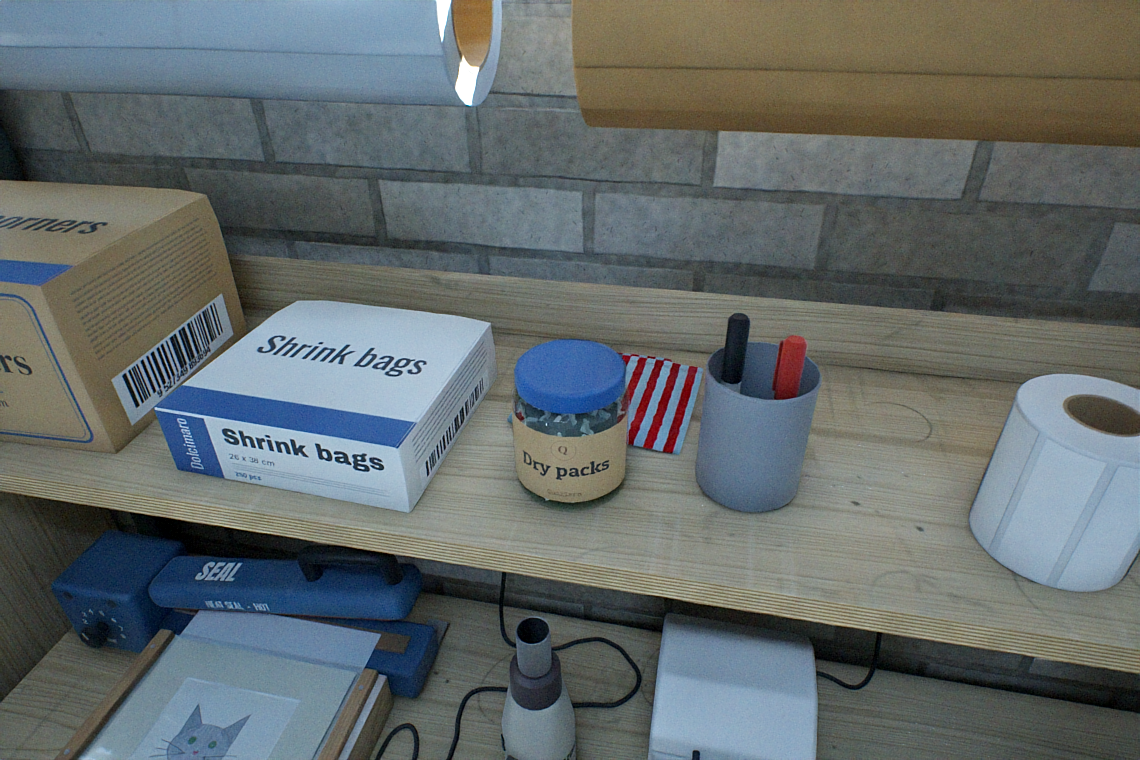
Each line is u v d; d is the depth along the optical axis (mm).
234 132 746
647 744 875
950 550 487
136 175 800
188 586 917
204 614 967
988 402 630
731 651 812
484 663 971
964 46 363
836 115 411
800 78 391
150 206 634
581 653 982
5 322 528
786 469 498
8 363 550
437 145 707
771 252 694
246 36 448
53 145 802
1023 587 460
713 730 762
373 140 718
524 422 531
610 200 700
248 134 744
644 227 707
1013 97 377
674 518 516
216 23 447
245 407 533
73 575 945
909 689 931
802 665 796
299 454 521
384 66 444
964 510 519
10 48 487
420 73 443
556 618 1031
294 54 450
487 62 506
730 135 644
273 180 767
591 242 728
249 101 724
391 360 585
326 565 899
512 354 708
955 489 537
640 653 981
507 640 994
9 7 468
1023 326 623
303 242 801
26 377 554
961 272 666
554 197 710
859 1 362
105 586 929
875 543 493
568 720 761
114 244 565
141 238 591
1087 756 855
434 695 933
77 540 1080
